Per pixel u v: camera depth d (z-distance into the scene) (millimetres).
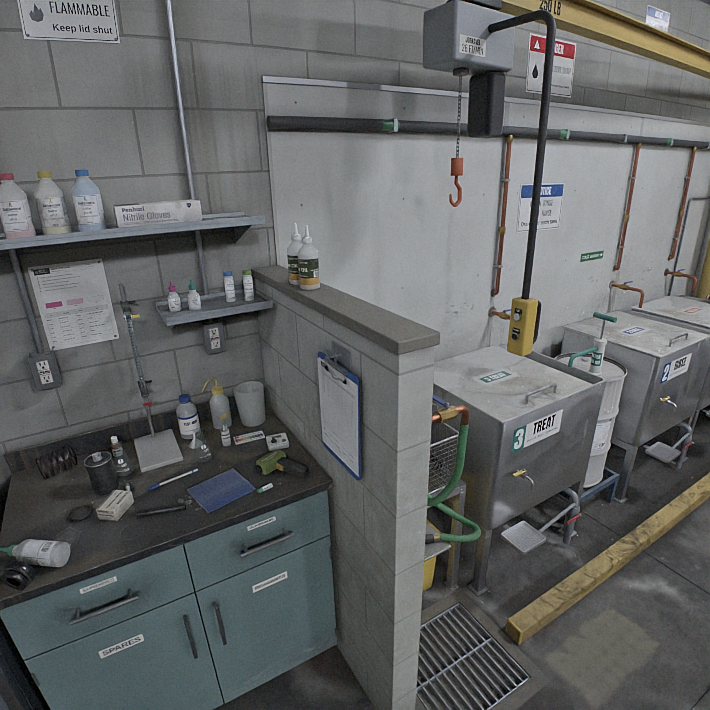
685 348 2365
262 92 1542
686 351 2384
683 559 2171
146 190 1459
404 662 1388
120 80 1324
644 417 2375
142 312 1574
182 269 1597
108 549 1181
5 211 1140
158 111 1403
